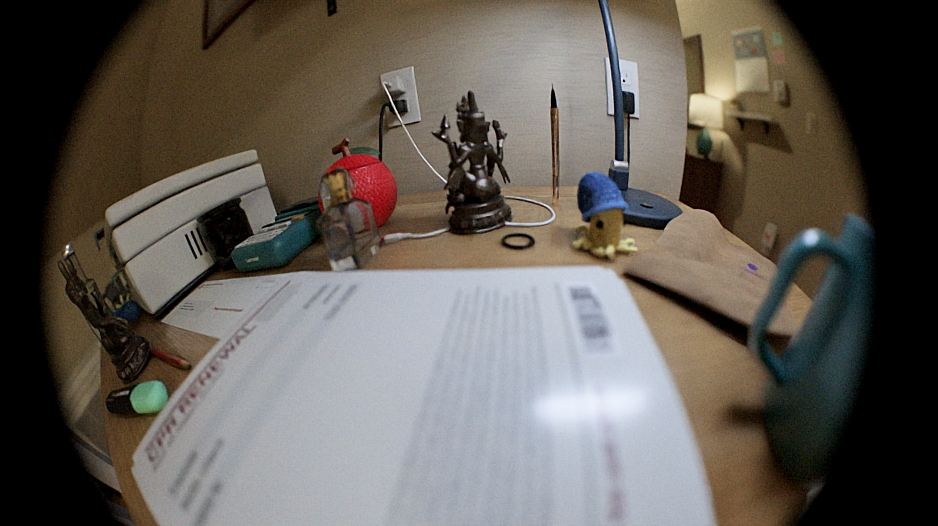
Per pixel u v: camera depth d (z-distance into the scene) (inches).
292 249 9.93
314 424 3.04
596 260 7.06
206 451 2.14
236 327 5.35
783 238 20.09
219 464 2.03
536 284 5.65
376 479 2.36
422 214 13.16
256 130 17.18
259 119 16.51
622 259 6.92
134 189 21.79
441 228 10.85
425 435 2.92
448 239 9.67
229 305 7.30
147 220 5.97
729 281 4.08
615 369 3.32
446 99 14.90
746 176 28.64
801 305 2.74
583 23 9.75
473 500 2.09
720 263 5.71
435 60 13.27
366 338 4.72
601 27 9.54
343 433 2.94
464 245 9.01
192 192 8.89
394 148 17.46
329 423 3.08
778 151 16.49
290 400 3.41
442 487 2.27
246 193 13.60
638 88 11.34
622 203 6.45
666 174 14.33
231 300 7.63
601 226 6.89
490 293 5.58
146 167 20.69
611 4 8.09
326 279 7.14
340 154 18.17
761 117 16.84
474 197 9.80
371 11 10.97
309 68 13.80
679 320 4.30
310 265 9.39
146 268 6.13
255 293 7.86
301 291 6.69
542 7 9.69
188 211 8.82
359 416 3.21
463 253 8.46
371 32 12.10
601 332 4.06
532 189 15.76
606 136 14.21
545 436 2.68
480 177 9.54
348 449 2.72
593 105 13.20
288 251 9.64
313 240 11.74
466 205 9.80
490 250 8.42
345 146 10.23
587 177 7.29
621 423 2.54
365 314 5.42
